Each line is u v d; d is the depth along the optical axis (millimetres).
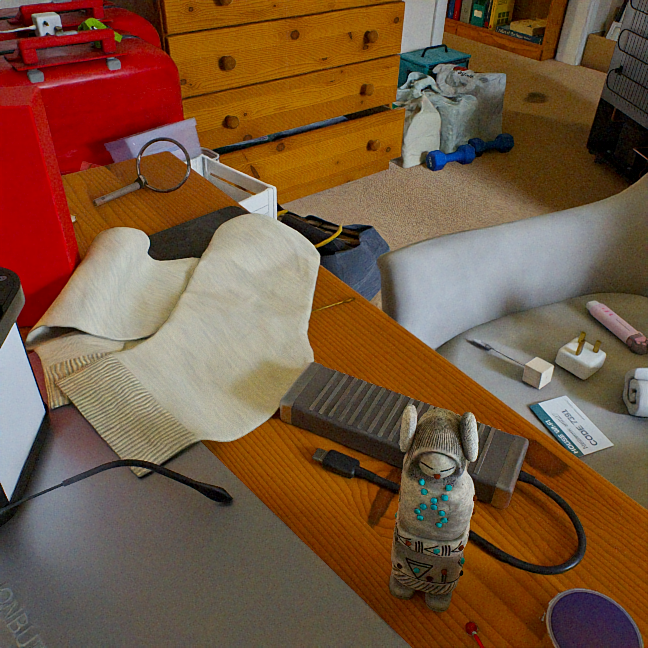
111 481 315
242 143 2048
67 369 373
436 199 2252
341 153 2151
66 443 333
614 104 2347
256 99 1893
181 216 566
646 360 841
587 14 3461
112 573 277
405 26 2739
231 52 1765
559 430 737
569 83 3358
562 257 919
